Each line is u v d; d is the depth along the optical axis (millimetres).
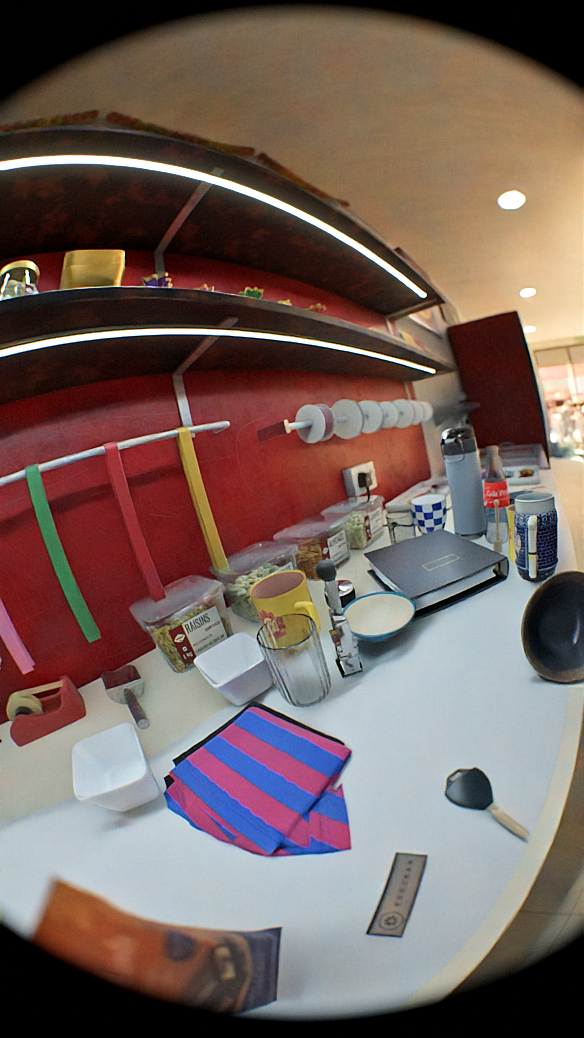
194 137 369
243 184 307
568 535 459
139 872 82
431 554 500
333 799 165
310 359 666
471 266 1774
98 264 195
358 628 395
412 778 169
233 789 177
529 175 486
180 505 526
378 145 569
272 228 471
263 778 189
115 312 238
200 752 221
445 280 2099
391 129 448
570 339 3661
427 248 1554
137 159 163
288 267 663
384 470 1055
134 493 463
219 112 309
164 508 504
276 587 462
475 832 96
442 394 1723
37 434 335
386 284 841
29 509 329
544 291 2019
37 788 138
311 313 427
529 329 3504
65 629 358
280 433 604
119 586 437
